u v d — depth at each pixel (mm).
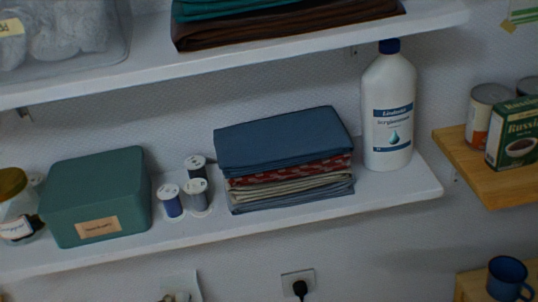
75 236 825
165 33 716
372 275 1253
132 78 626
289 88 914
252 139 866
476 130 910
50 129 897
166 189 845
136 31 739
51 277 1108
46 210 790
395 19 642
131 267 1124
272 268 1188
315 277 1228
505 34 910
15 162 927
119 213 813
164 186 852
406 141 858
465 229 1200
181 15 620
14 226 831
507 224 1210
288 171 816
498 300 1183
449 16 636
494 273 1231
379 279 1266
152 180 967
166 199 827
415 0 686
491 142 864
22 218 831
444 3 663
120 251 820
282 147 838
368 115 831
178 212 857
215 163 984
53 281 1116
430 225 1176
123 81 627
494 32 905
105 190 812
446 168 1079
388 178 875
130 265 1120
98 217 810
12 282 1101
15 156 919
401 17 644
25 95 620
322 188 851
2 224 825
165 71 627
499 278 1234
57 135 906
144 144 942
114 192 804
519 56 941
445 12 638
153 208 897
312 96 931
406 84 790
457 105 987
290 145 839
